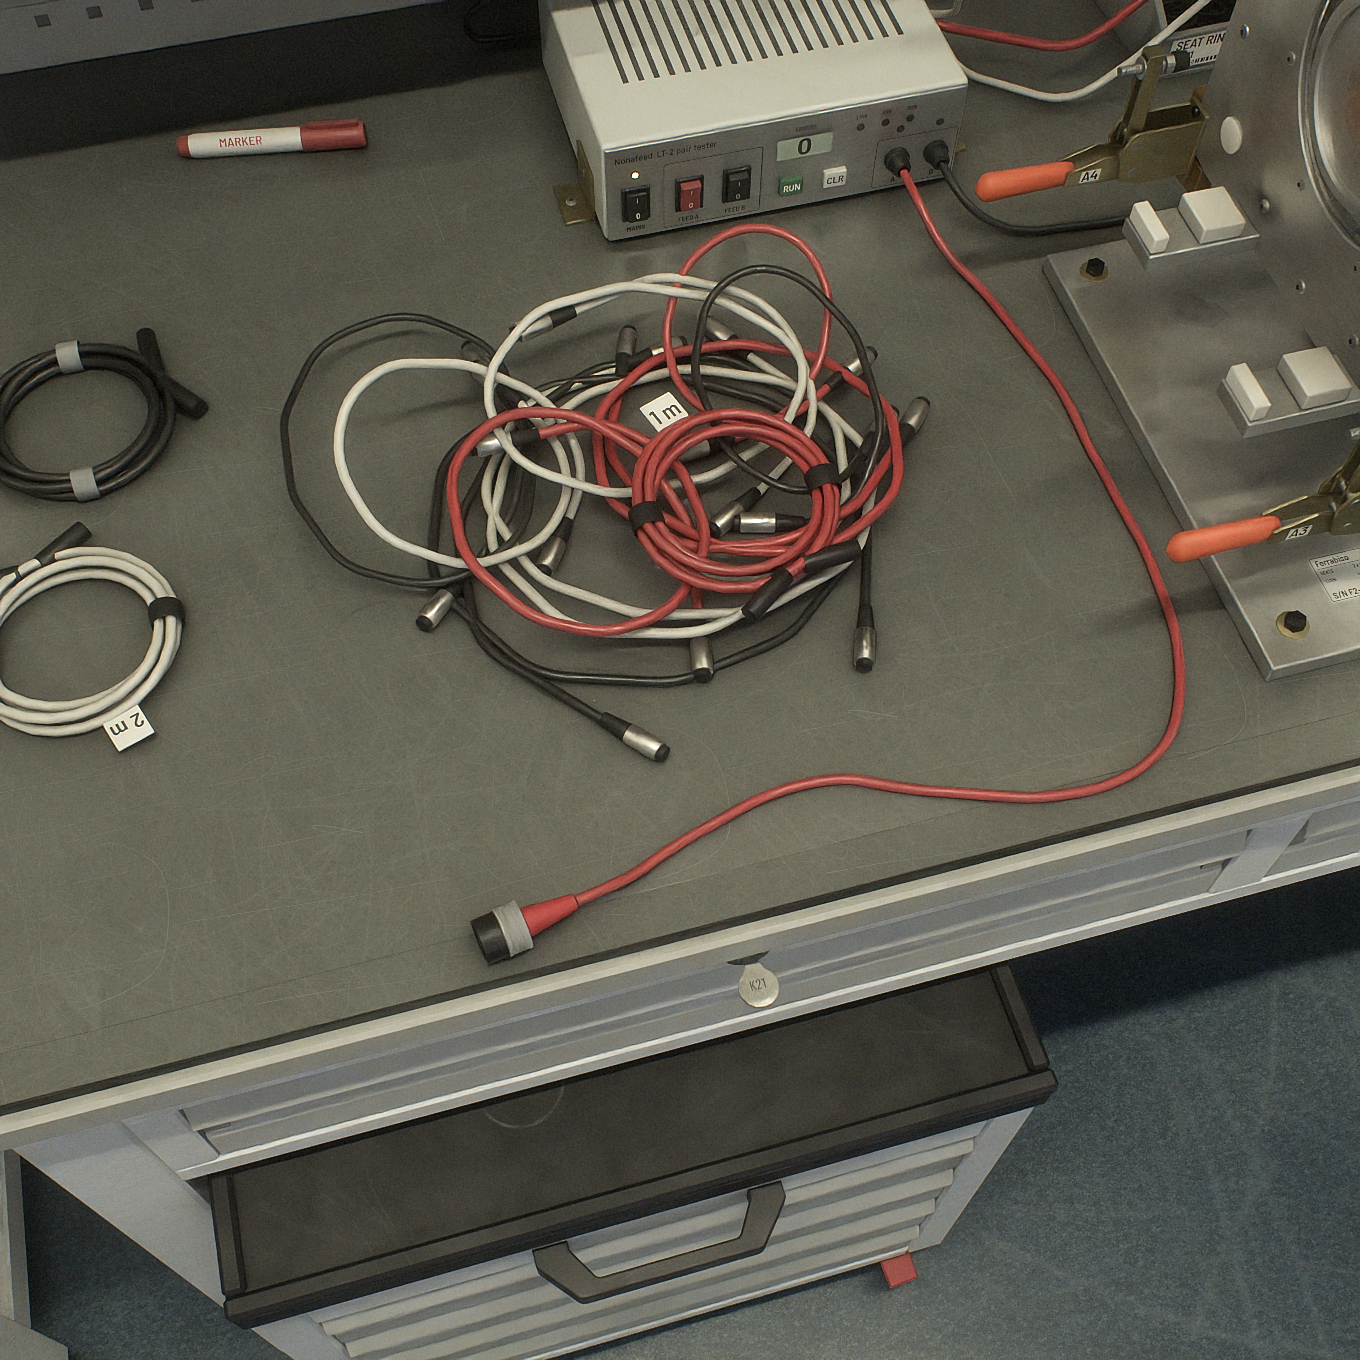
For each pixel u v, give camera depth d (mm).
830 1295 1577
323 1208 1030
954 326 1093
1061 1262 1595
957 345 1085
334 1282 1000
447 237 1133
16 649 954
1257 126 931
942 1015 1100
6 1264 1424
